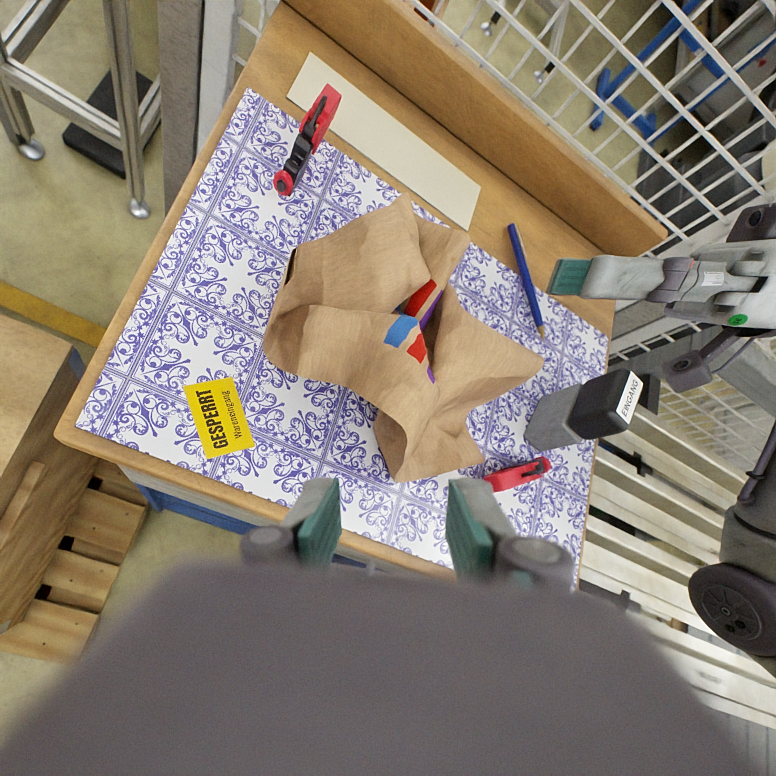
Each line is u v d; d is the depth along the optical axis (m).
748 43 2.262
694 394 2.425
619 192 0.428
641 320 0.693
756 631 0.373
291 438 0.302
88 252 1.275
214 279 0.298
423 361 0.235
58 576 1.003
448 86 0.382
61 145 1.292
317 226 0.338
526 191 0.449
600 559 0.581
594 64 2.545
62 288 1.233
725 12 2.796
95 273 1.274
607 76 2.481
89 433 0.256
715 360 0.592
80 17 1.374
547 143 0.401
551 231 0.457
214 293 0.297
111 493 1.092
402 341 0.236
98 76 1.368
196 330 0.288
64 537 1.143
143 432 0.265
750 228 0.248
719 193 1.043
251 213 0.317
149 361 0.273
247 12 1.630
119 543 1.062
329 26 0.368
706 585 0.413
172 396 0.275
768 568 0.360
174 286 0.286
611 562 0.588
